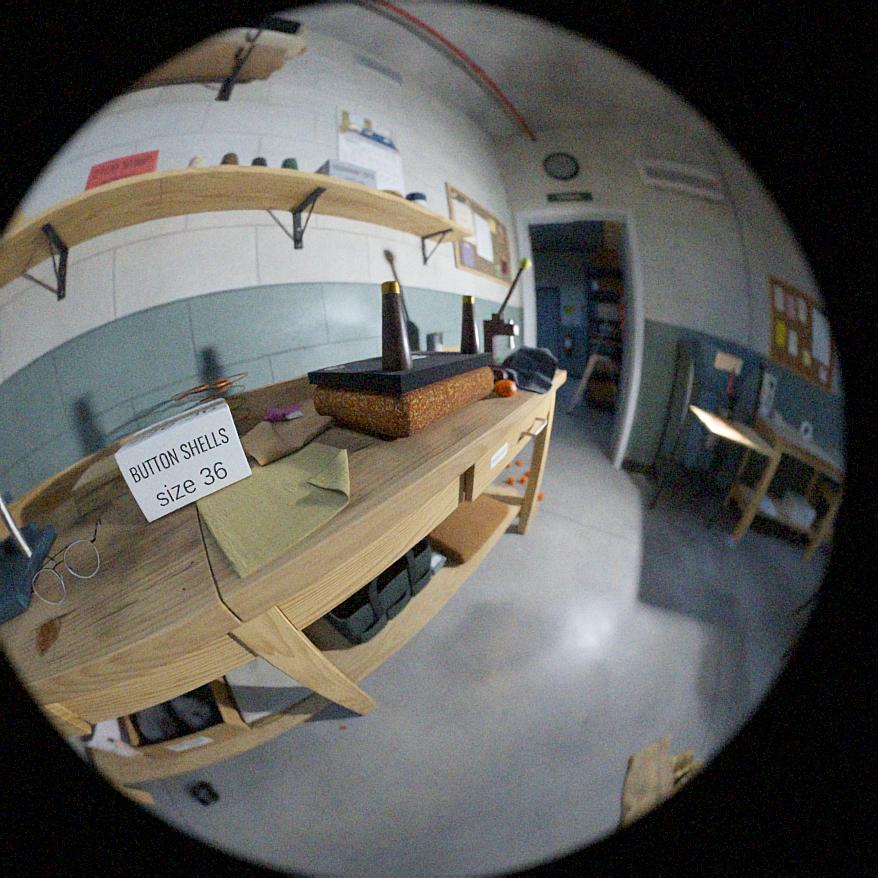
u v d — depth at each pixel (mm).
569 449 1991
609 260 1926
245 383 606
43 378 159
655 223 666
